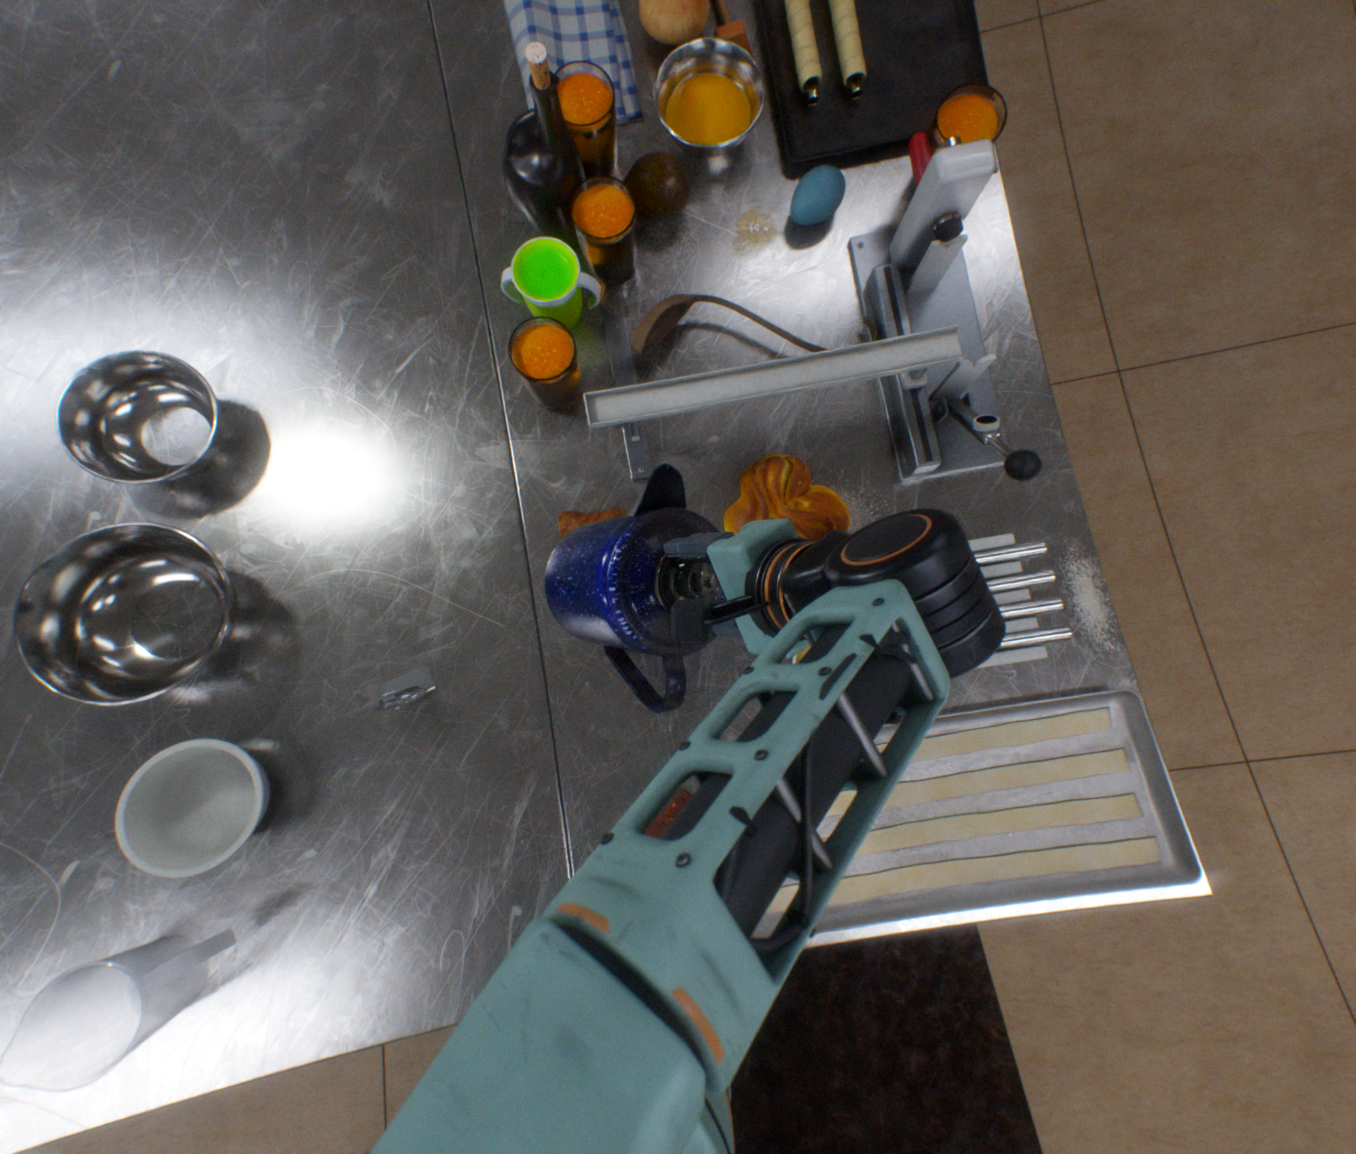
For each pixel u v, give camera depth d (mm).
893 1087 1676
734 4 1119
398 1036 907
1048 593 984
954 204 918
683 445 1019
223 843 927
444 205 1075
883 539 415
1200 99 2033
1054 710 955
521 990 259
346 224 1071
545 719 961
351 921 927
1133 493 1877
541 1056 250
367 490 1011
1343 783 1772
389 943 922
